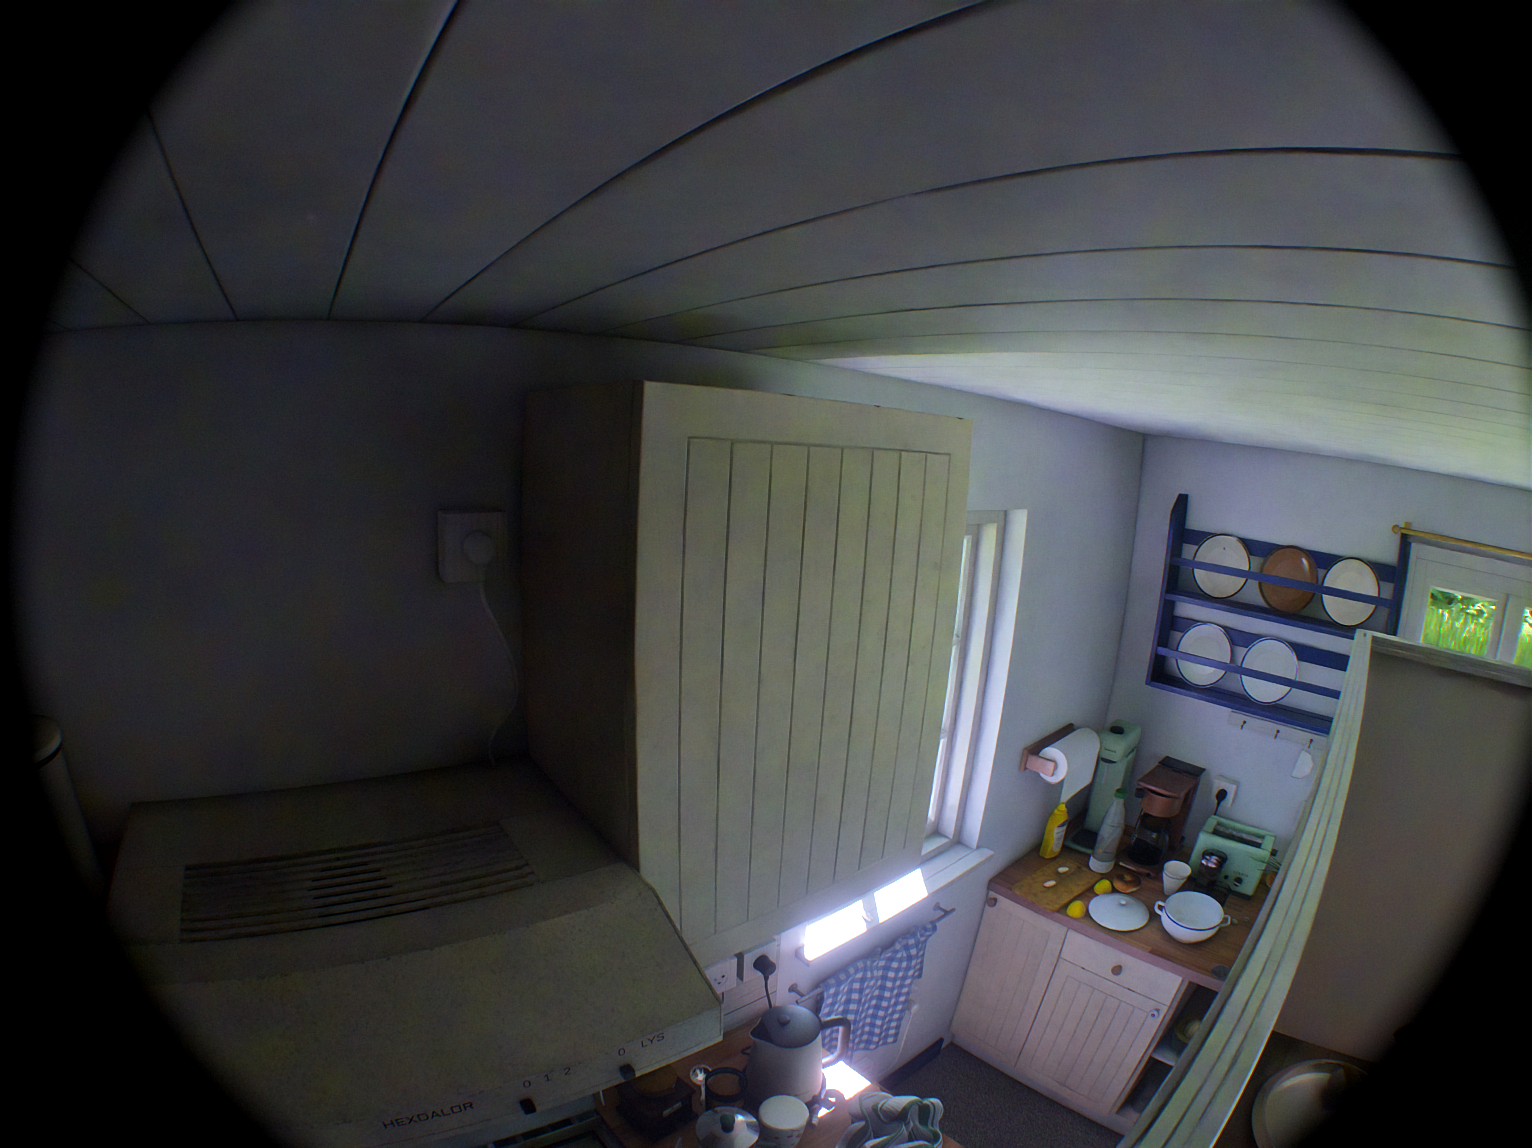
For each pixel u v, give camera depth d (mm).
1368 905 877
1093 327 581
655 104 225
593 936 567
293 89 161
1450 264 198
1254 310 400
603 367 899
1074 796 2212
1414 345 346
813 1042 1031
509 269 495
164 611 558
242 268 379
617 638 656
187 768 583
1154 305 457
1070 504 1795
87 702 482
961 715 1776
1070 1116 1612
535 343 830
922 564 885
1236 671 1776
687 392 625
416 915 524
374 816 673
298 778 690
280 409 631
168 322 504
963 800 1802
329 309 591
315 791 691
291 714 681
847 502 780
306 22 124
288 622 671
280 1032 345
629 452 620
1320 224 225
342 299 547
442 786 775
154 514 538
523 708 898
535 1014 479
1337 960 907
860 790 882
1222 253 307
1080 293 466
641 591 628
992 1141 1556
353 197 289
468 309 661
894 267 468
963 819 1823
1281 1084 815
